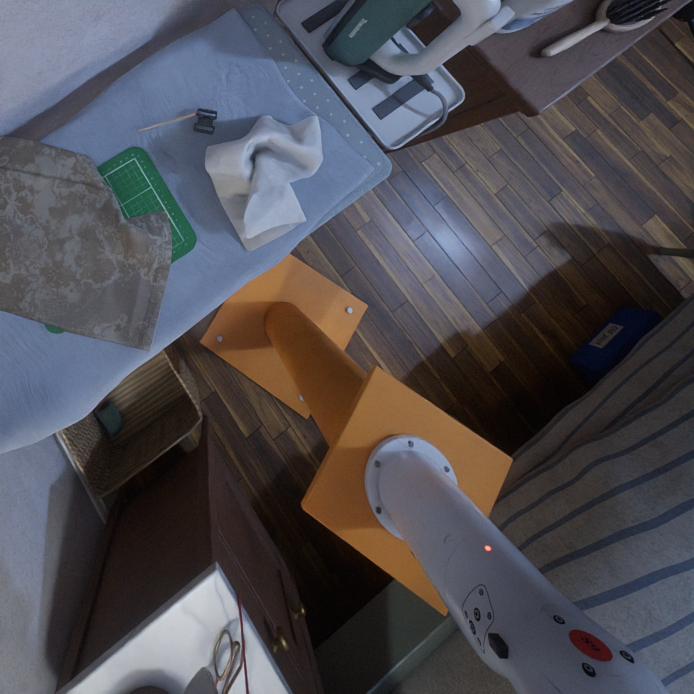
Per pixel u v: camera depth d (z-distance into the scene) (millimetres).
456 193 1419
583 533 791
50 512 953
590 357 1251
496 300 1339
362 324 1328
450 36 454
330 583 1174
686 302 1092
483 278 1355
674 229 1384
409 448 535
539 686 279
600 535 777
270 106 584
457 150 1453
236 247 541
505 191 1419
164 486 1056
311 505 531
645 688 262
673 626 683
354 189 557
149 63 599
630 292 1341
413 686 801
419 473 489
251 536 993
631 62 1521
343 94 593
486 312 1332
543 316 1327
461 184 1426
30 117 633
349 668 866
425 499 453
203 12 683
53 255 535
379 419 552
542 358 1299
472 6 404
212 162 506
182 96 589
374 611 932
